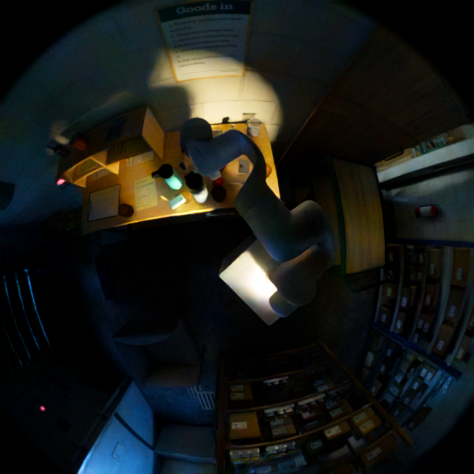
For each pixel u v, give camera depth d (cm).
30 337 109.7
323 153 111.3
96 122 47.8
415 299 131.7
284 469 53.6
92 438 52.0
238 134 28.7
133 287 180.9
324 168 143.5
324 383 135.1
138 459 81.3
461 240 52.1
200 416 207.9
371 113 44.6
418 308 105.4
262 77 43.6
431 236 106.1
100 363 191.2
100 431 70.0
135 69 26.2
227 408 135.5
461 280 43.2
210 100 60.1
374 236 93.9
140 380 118.1
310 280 34.5
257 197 27.6
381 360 153.9
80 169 65.2
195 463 132.2
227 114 73.8
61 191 99.1
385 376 145.6
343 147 94.9
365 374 183.1
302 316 192.2
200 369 142.8
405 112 28.1
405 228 156.5
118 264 114.0
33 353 101.6
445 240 79.7
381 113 41.2
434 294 84.7
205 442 165.5
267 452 57.1
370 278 192.5
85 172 66.0
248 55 29.8
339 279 189.8
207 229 178.1
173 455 125.5
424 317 94.3
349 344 202.4
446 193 64.2
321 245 32.8
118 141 52.2
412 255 126.1
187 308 185.6
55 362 151.9
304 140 94.8
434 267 87.4
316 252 33.8
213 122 80.7
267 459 54.4
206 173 33.2
